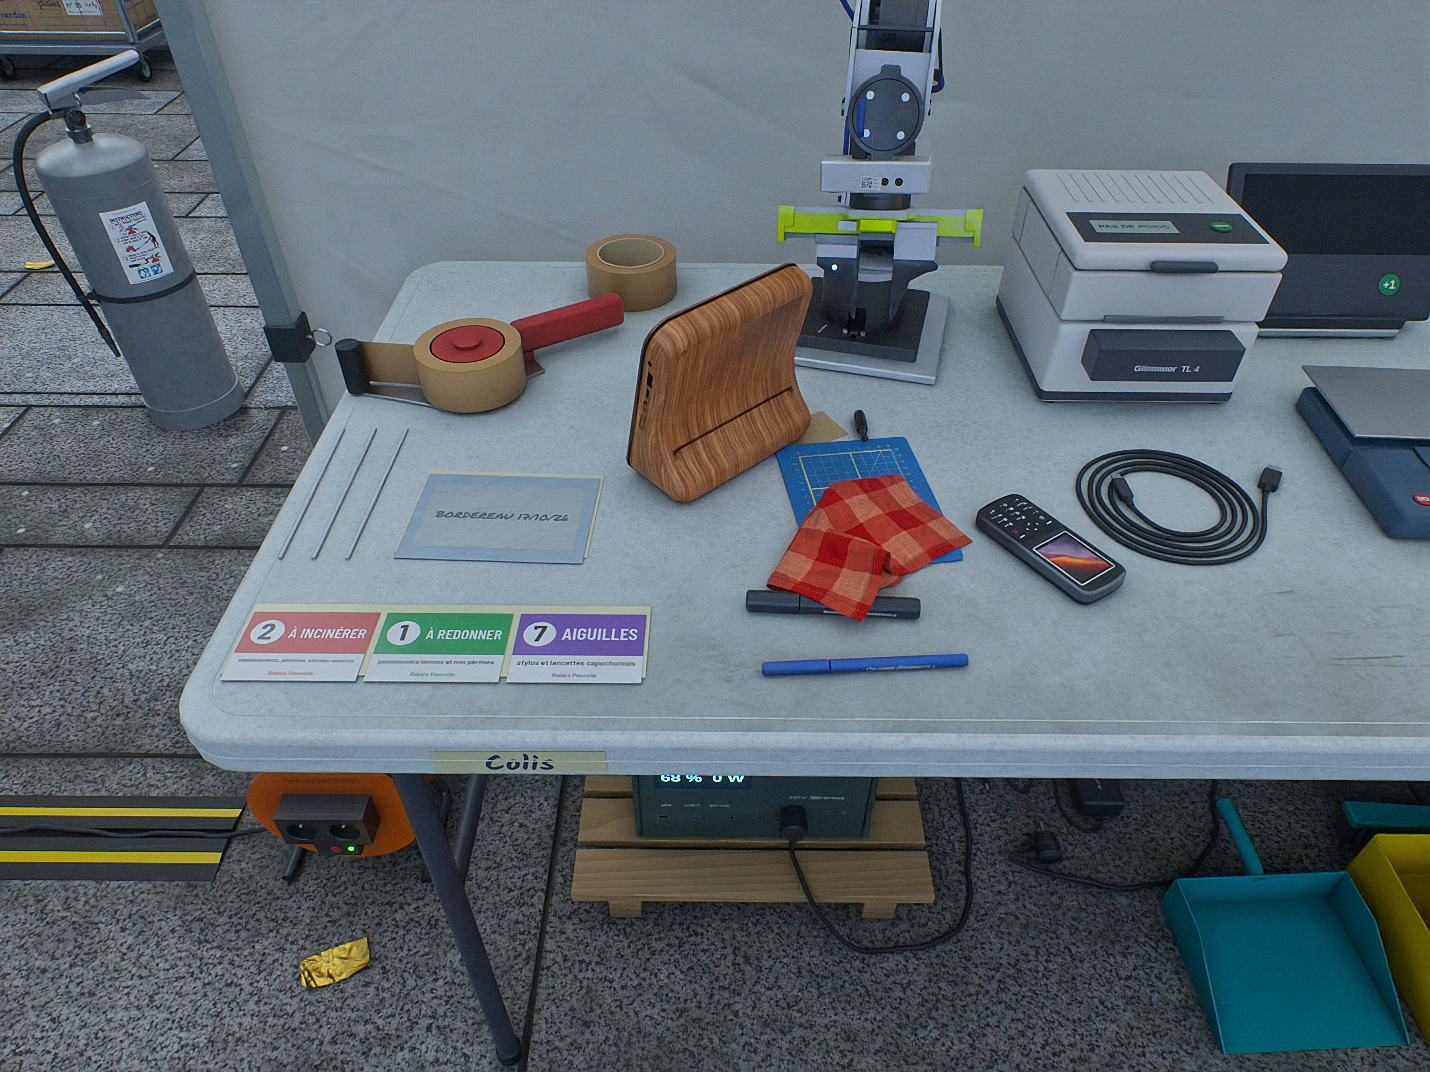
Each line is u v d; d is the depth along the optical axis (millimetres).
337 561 800
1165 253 881
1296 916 1341
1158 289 901
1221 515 855
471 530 828
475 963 1002
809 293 836
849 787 1270
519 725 675
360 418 958
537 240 1351
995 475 897
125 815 1440
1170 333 919
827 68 1182
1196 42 1168
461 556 803
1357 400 926
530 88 1221
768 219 1314
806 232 893
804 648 732
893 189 786
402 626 742
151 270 1973
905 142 773
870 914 1329
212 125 1173
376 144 1247
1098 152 1257
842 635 742
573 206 1321
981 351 1066
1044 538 806
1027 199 1025
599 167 1286
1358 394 934
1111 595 778
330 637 733
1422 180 1052
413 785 784
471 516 842
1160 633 747
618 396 992
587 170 1289
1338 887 1337
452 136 1249
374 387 993
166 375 2111
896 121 768
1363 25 1154
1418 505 818
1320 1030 1228
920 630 747
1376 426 893
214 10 1142
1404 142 1247
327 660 716
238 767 686
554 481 880
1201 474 900
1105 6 1142
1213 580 792
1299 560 811
